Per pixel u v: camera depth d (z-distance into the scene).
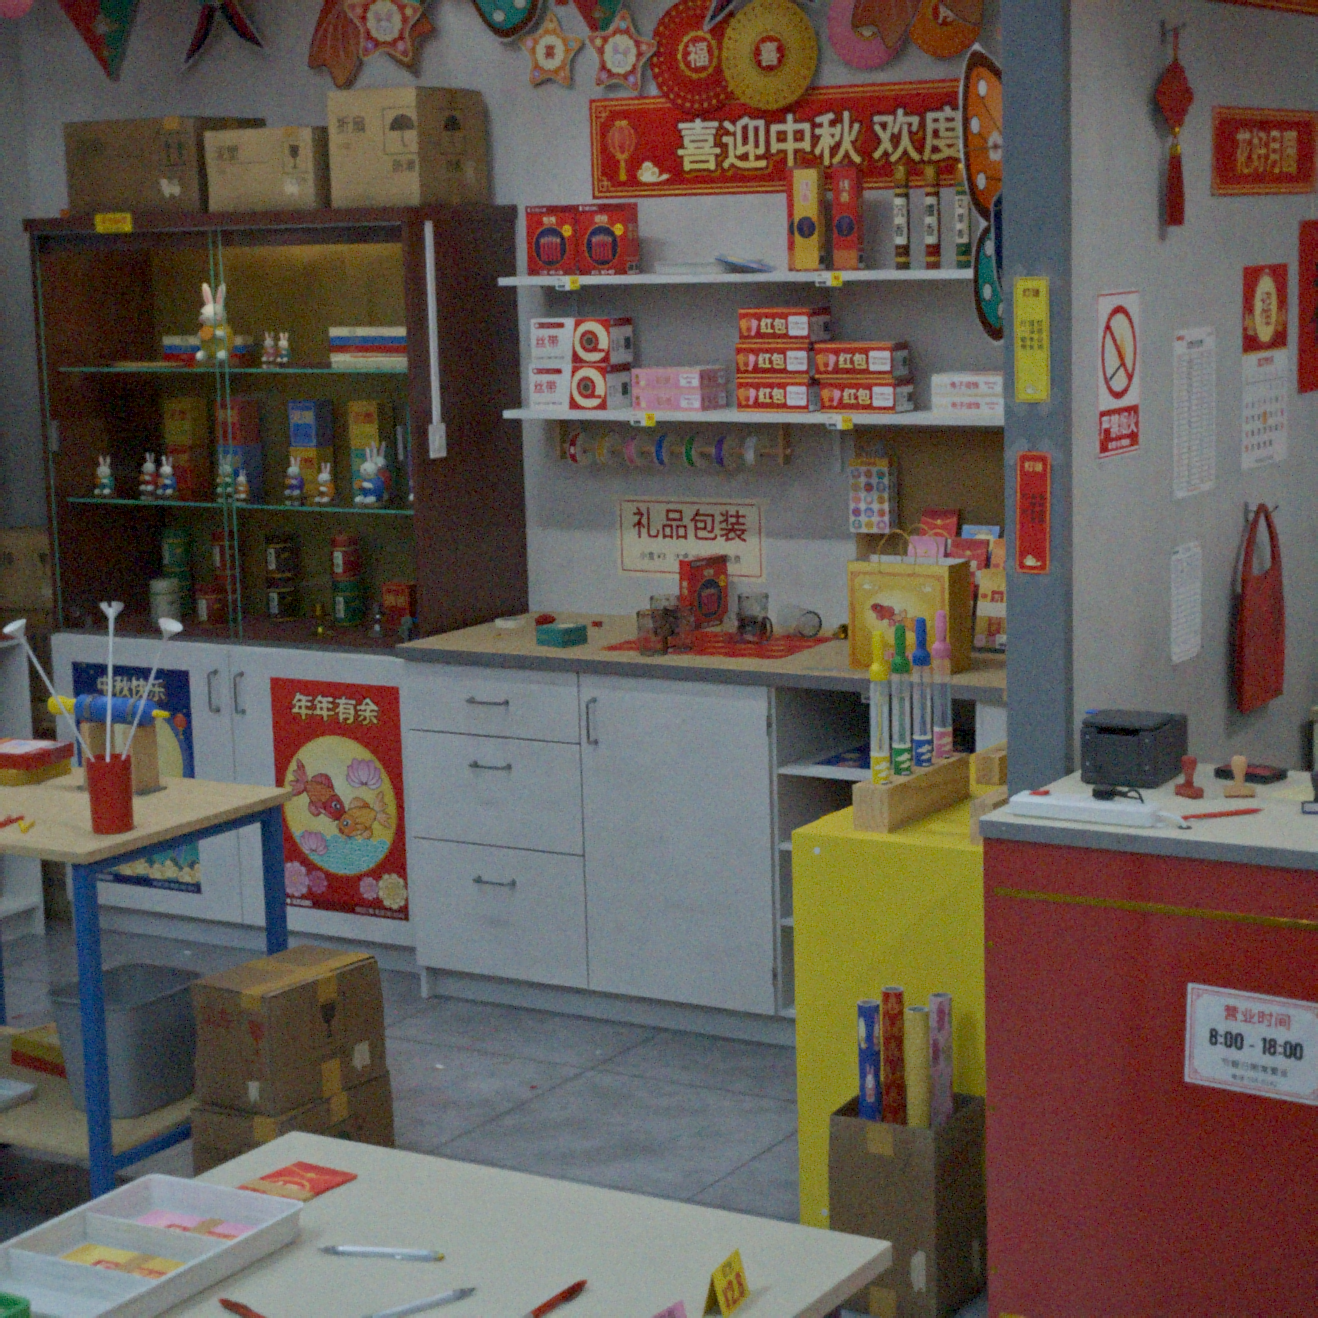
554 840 6.297
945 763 4.970
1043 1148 4.201
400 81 6.931
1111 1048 4.117
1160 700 4.875
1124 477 4.668
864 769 5.914
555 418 6.598
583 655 6.204
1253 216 5.144
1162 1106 4.088
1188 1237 4.098
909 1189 4.541
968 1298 4.655
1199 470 4.972
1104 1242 4.171
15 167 7.579
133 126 6.948
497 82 6.782
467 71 6.822
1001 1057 4.215
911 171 6.236
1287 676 5.471
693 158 6.523
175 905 7.112
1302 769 5.587
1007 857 4.159
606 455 6.611
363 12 6.526
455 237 6.601
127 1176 5.404
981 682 5.698
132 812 4.796
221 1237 2.935
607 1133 5.570
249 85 7.180
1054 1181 4.200
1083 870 4.097
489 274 6.731
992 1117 4.239
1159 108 4.706
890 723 6.451
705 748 6.048
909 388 6.238
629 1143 5.506
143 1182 3.030
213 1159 4.849
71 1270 2.805
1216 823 4.075
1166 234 4.769
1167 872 4.027
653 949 6.200
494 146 6.814
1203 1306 4.102
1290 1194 4.004
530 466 6.901
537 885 6.341
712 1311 2.720
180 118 6.878
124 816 4.775
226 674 6.905
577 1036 6.237
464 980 6.565
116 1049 4.909
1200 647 5.029
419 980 6.738
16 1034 5.288
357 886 6.787
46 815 4.946
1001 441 6.208
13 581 7.372
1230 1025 4.012
